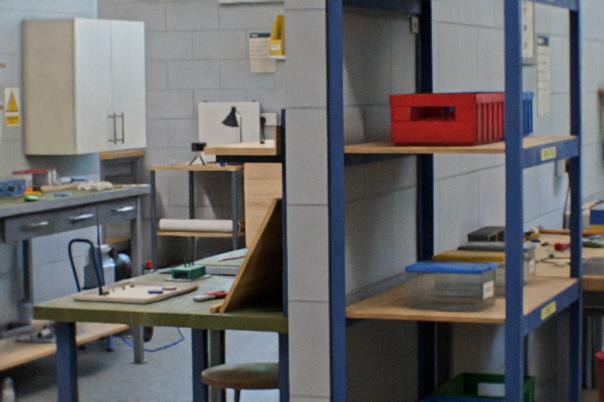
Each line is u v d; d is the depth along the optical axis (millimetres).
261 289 4000
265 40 11960
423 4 4329
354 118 3844
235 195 11326
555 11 6077
